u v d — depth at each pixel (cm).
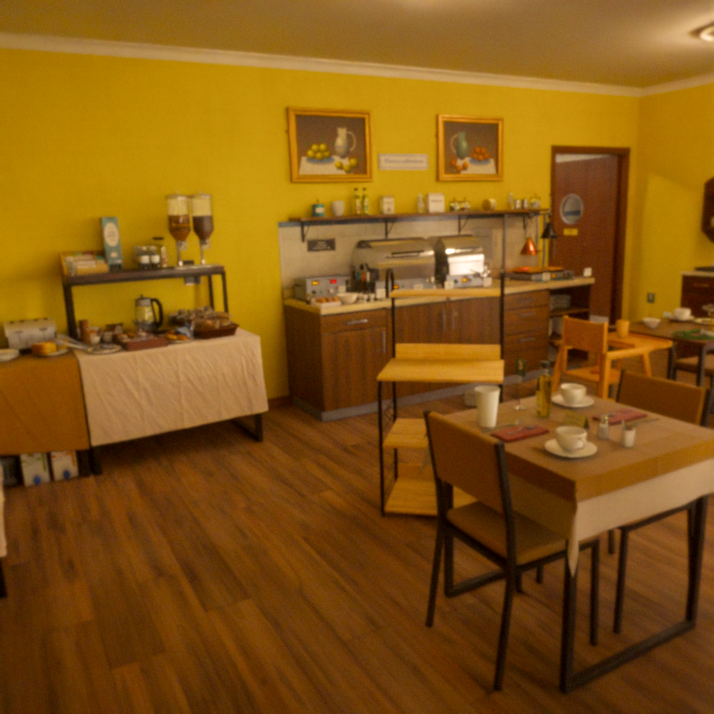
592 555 221.1
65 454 394.9
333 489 368.1
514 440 218.5
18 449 374.0
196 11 368.9
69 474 395.4
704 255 635.8
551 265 653.7
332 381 477.5
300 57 485.2
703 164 623.8
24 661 230.9
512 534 199.2
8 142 410.0
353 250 528.6
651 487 202.9
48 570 291.9
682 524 312.5
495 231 612.2
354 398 489.3
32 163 418.6
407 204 560.8
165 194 462.2
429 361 346.0
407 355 355.1
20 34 397.1
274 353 525.0
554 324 604.5
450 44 463.6
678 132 641.7
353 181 528.7
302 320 490.1
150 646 237.0
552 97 617.8
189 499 361.6
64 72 418.2
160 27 396.6
